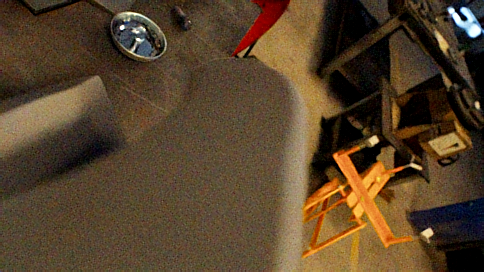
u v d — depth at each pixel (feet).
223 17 1.952
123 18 1.348
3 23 1.086
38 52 1.122
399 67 14.065
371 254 6.738
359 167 6.799
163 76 1.447
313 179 6.529
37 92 0.277
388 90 6.599
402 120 6.243
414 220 8.384
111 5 1.384
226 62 0.304
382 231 4.482
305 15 9.798
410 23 6.888
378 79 9.725
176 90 1.462
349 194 4.415
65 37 1.214
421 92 6.061
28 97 0.254
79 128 0.276
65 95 0.259
